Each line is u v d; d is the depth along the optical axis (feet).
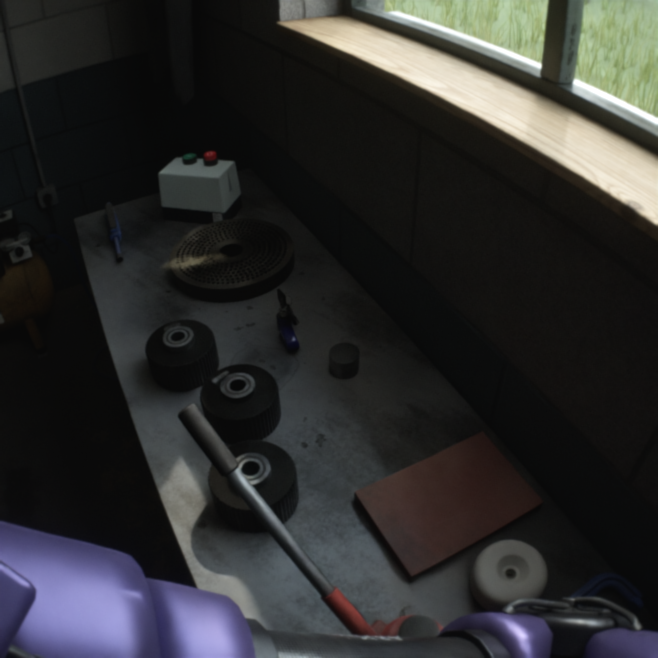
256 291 3.777
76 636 0.632
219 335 3.543
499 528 2.456
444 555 2.372
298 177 4.284
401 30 3.268
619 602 2.183
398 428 2.988
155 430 3.001
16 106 6.694
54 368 7.372
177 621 0.788
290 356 3.397
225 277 3.806
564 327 2.243
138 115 7.642
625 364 1.982
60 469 6.156
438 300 3.079
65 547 0.766
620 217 1.795
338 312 3.677
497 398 2.851
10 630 0.476
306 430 2.993
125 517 5.721
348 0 3.652
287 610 2.268
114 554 0.829
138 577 0.789
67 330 7.942
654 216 1.654
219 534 2.545
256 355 3.408
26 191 7.470
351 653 0.980
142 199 4.868
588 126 2.195
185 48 5.119
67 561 0.728
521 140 2.061
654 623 2.080
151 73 7.356
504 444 2.888
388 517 2.528
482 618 1.251
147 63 7.240
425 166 2.768
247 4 4.048
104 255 4.242
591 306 2.064
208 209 4.401
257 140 4.842
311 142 3.871
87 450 6.368
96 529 5.597
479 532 2.446
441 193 2.727
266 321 3.629
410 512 2.542
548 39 2.313
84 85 7.002
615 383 2.058
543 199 2.116
